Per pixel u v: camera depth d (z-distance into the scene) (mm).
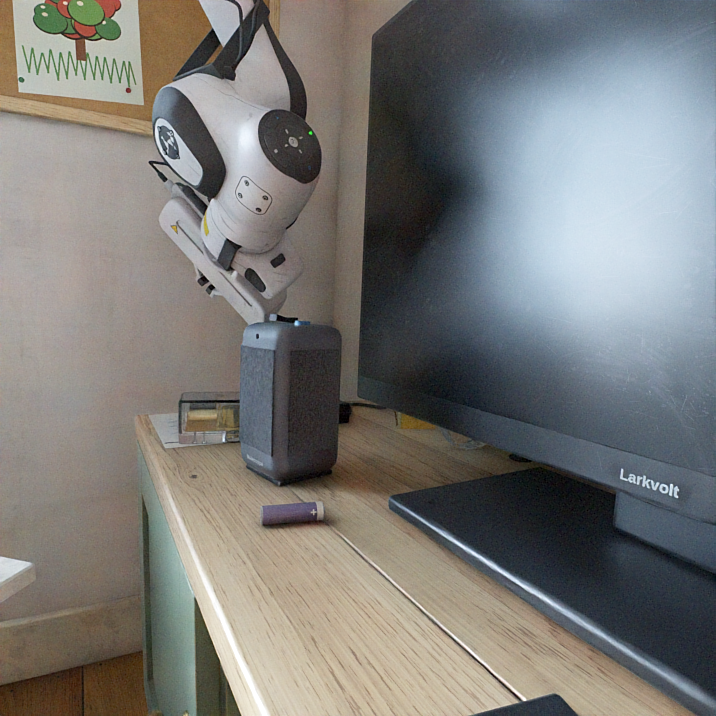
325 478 474
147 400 895
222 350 954
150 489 545
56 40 748
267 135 427
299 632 245
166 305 894
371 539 351
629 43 293
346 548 336
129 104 812
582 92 324
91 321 835
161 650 567
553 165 347
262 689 206
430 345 476
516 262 379
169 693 518
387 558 325
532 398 367
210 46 521
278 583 289
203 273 652
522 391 376
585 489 429
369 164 573
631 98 294
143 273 868
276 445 436
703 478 262
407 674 218
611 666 226
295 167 441
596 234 318
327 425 464
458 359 441
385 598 278
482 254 412
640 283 293
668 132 275
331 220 1039
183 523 362
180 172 481
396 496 399
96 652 876
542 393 359
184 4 835
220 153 452
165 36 827
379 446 592
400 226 518
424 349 485
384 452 568
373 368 571
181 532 356
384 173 544
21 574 278
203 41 514
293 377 433
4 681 803
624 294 302
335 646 236
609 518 367
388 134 536
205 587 285
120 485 886
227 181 470
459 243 437
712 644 221
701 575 284
